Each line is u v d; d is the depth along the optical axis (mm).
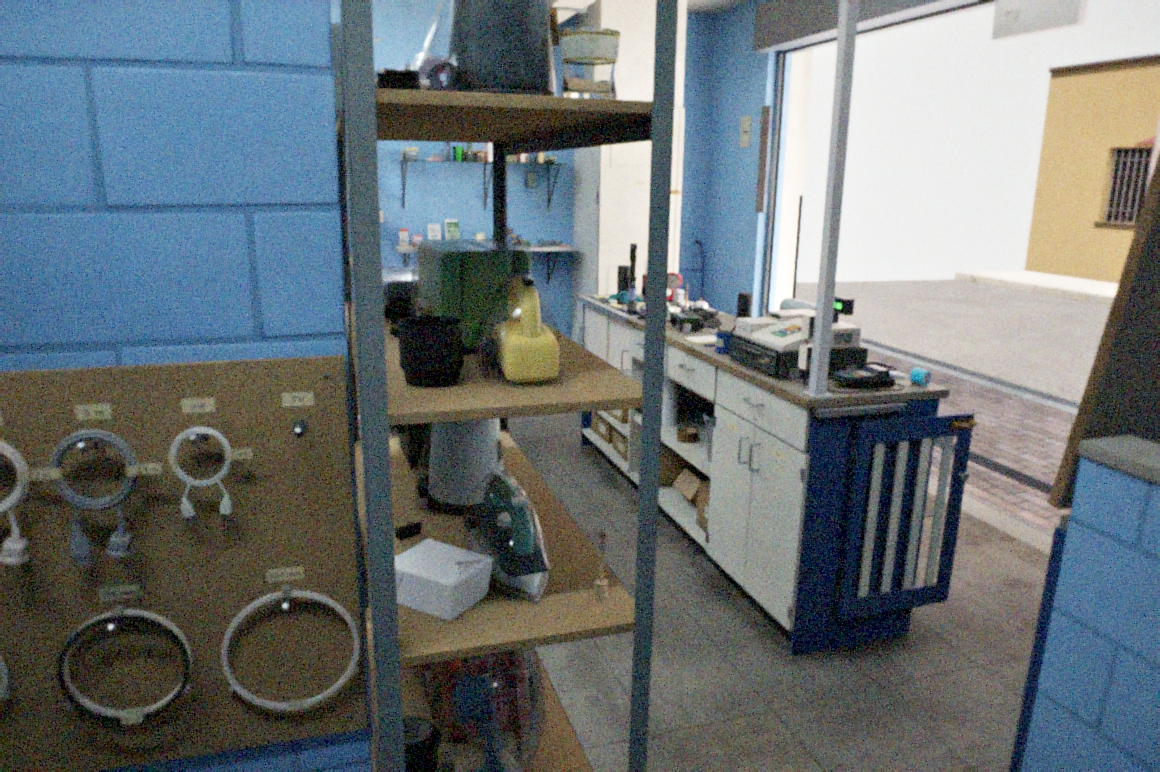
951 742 2358
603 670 2703
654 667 2722
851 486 2671
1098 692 1574
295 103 1184
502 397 1089
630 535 3741
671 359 3580
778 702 2542
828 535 2714
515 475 1772
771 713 2489
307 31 1165
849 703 2539
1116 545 1522
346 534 1350
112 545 1189
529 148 1694
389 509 1031
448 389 1126
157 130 1138
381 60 5631
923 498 2766
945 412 5855
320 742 1443
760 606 3089
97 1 1078
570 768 1529
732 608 3109
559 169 6190
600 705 2519
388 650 1078
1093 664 1582
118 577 1255
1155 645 1454
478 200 6065
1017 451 5007
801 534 2686
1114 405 1603
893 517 2746
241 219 1201
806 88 5720
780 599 2814
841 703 2539
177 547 1272
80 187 1127
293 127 1191
